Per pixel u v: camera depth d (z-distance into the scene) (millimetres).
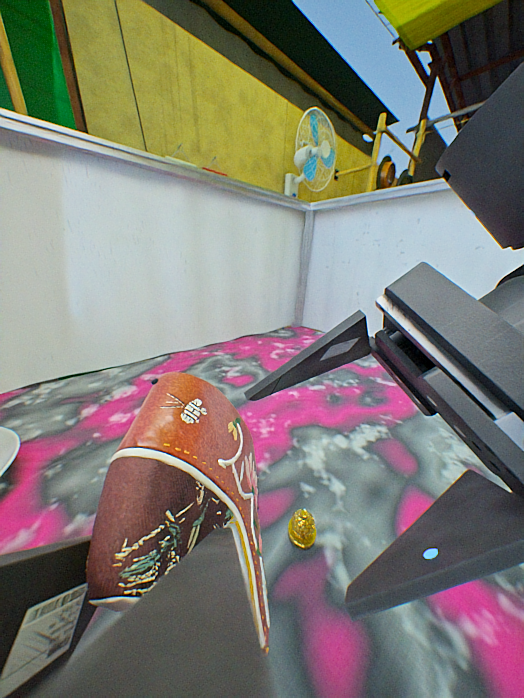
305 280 1132
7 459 339
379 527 307
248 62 1575
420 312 92
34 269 536
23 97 500
